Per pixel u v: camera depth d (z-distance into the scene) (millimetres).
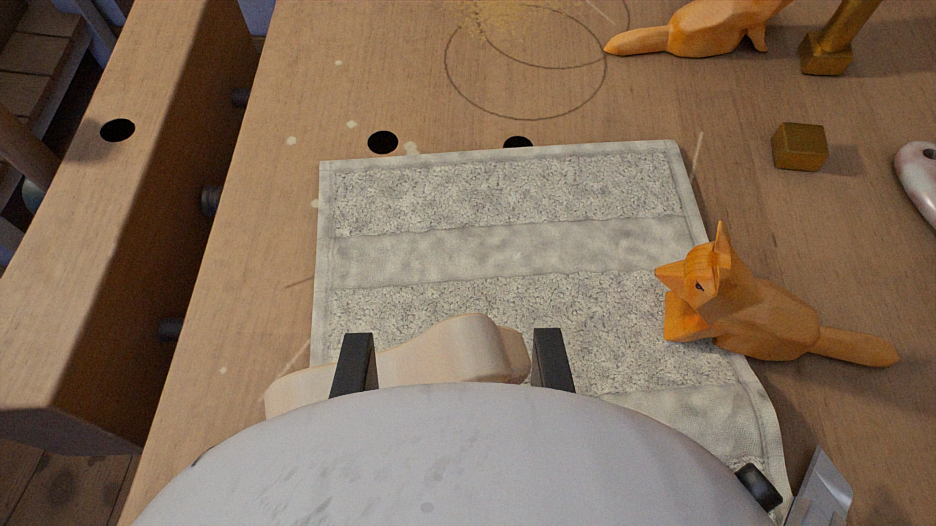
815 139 370
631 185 365
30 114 1321
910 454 296
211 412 297
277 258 340
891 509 284
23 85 1358
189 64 418
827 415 303
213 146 457
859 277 342
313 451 57
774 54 429
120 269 346
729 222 359
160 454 287
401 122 392
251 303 326
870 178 377
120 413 352
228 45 480
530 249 341
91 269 334
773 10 399
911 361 319
